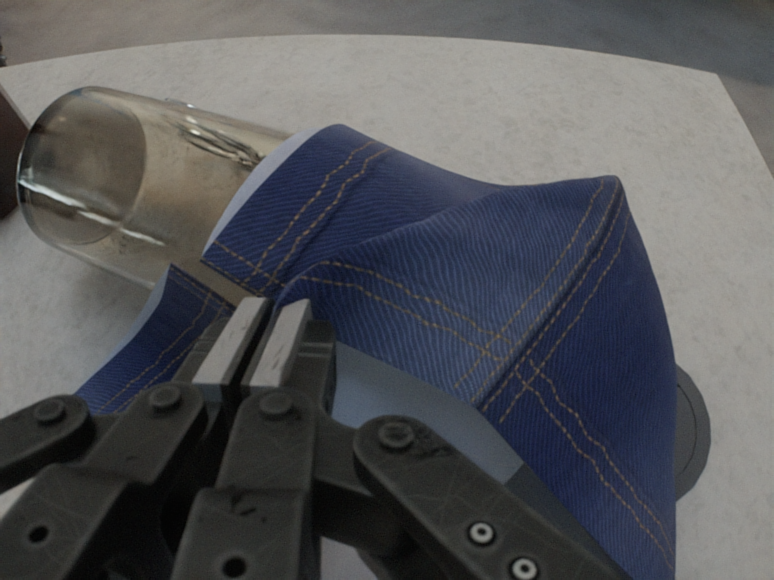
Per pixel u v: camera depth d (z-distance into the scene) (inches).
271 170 5.07
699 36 61.37
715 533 6.24
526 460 4.84
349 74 10.49
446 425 5.39
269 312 4.08
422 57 10.86
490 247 4.70
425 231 4.48
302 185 4.98
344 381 5.14
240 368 3.23
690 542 6.20
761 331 7.85
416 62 10.76
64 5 61.50
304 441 2.46
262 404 2.64
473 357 4.77
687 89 10.98
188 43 11.08
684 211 9.04
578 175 9.32
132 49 11.04
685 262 8.47
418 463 2.34
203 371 3.07
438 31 56.57
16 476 2.12
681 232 8.79
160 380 6.95
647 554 4.75
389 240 4.38
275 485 2.16
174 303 5.92
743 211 9.16
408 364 4.67
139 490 1.97
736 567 5.98
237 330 3.60
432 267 4.54
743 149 10.08
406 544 2.58
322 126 9.69
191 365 3.40
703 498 6.50
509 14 59.38
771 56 61.33
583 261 5.04
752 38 63.31
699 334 7.79
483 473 2.28
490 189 7.48
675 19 63.03
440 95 10.23
